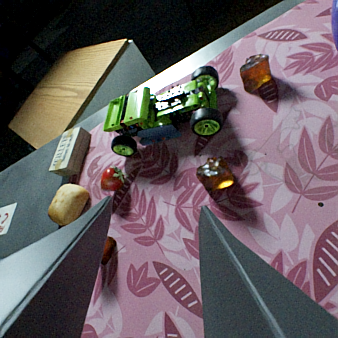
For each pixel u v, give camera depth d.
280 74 0.284
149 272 0.261
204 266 0.084
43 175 0.532
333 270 0.172
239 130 0.281
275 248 0.202
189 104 0.285
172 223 0.274
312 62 0.266
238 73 0.326
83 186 0.416
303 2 0.318
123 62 0.854
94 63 0.900
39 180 0.532
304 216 0.200
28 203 0.511
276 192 0.223
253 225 0.221
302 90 0.257
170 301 0.232
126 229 0.310
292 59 0.284
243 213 0.232
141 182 0.336
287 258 0.193
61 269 0.052
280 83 0.278
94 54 0.953
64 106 0.864
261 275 0.054
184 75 0.399
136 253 0.283
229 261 0.062
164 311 0.230
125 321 0.249
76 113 0.774
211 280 0.075
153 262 0.264
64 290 0.055
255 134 0.266
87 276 0.073
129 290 0.265
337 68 0.245
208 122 0.281
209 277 0.077
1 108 4.393
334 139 0.215
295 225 0.201
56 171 0.444
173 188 0.297
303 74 0.266
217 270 0.070
